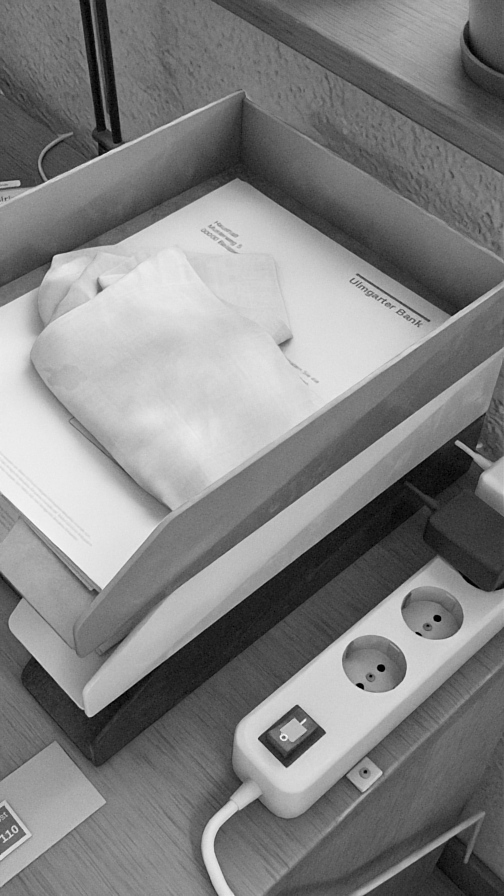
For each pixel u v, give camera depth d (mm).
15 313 695
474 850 1289
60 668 607
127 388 626
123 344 642
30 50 1109
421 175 788
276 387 643
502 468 715
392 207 715
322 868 737
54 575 571
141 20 943
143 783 641
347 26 750
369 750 655
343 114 816
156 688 633
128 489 605
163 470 597
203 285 699
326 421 581
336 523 679
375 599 730
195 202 776
